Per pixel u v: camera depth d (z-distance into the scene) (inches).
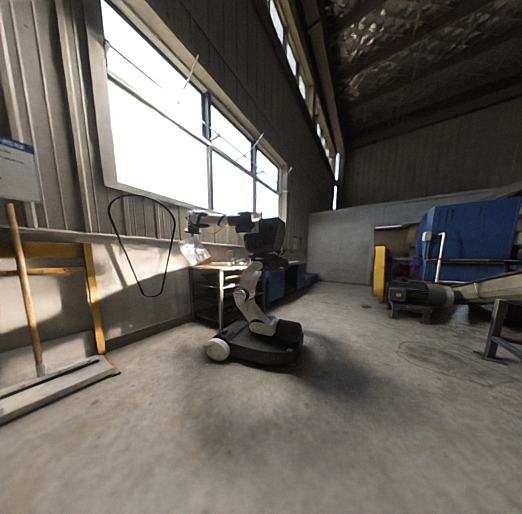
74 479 21.07
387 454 23.95
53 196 38.60
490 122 211.58
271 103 110.83
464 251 76.45
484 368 42.61
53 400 32.46
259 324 46.78
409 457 23.61
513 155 204.98
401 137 260.36
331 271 186.22
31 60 34.75
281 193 143.12
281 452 24.11
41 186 37.05
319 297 114.88
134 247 52.33
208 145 78.09
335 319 75.03
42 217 37.55
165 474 21.61
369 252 163.69
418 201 140.23
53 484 20.60
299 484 20.74
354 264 172.52
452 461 23.18
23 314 36.17
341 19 149.73
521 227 204.76
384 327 66.89
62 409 30.59
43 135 36.76
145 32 55.40
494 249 71.54
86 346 44.09
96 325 44.63
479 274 74.66
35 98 35.52
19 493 19.81
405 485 20.71
